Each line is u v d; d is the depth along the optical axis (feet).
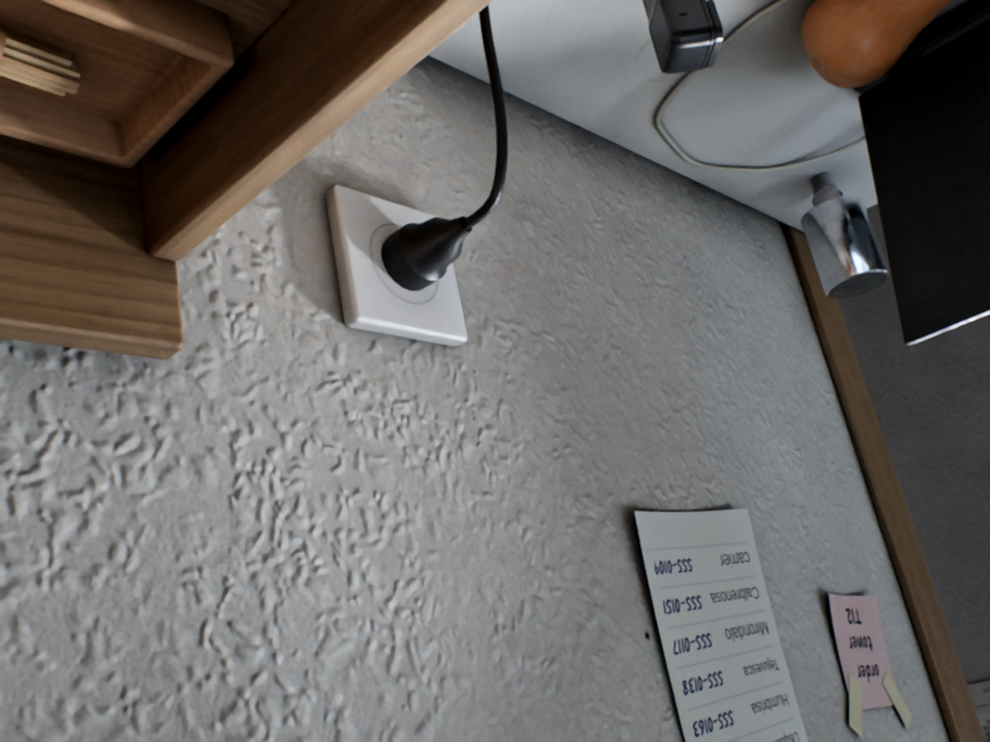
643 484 2.192
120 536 1.273
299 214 1.726
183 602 1.302
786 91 2.550
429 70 2.187
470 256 2.042
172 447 1.376
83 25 1.126
